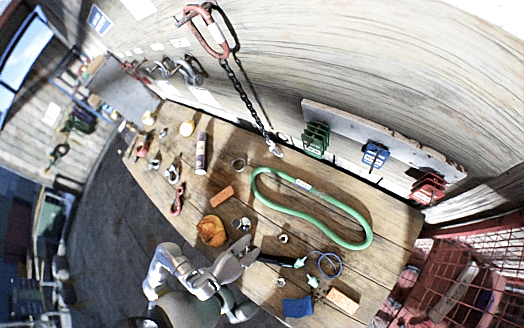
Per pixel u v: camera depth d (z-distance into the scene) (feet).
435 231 1.697
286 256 1.931
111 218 7.796
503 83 0.218
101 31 1.707
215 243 2.124
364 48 0.617
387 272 1.551
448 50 0.345
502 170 0.428
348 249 1.800
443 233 1.484
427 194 0.913
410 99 0.676
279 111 1.627
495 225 0.643
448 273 1.438
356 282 1.634
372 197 1.905
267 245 2.117
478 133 0.471
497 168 0.457
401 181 1.358
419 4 0.290
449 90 0.470
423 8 0.291
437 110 0.599
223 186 2.614
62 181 8.506
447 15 0.242
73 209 9.889
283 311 1.758
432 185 0.876
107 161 9.979
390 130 0.942
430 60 0.442
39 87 4.934
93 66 2.700
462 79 0.380
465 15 0.188
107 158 10.127
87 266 7.484
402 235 1.631
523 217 0.352
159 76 2.521
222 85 1.748
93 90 2.868
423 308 1.412
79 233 8.899
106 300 6.117
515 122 0.244
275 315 1.765
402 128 0.874
